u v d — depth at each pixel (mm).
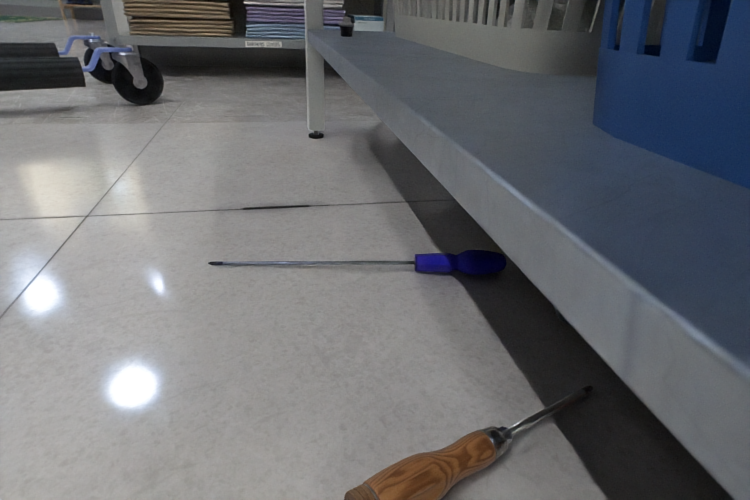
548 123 223
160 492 277
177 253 534
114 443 305
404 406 343
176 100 1312
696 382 80
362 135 1037
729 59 147
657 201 135
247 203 671
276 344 399
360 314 442
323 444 311
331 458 301
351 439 315
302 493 279
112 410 329
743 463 73
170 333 407
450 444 314
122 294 457
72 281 474
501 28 416
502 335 422
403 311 449
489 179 155
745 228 120
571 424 333
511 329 430
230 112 1198
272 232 590
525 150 179
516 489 286
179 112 1178
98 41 1430
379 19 1761
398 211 665
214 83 1594
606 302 101
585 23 436
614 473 299
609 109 206
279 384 358
